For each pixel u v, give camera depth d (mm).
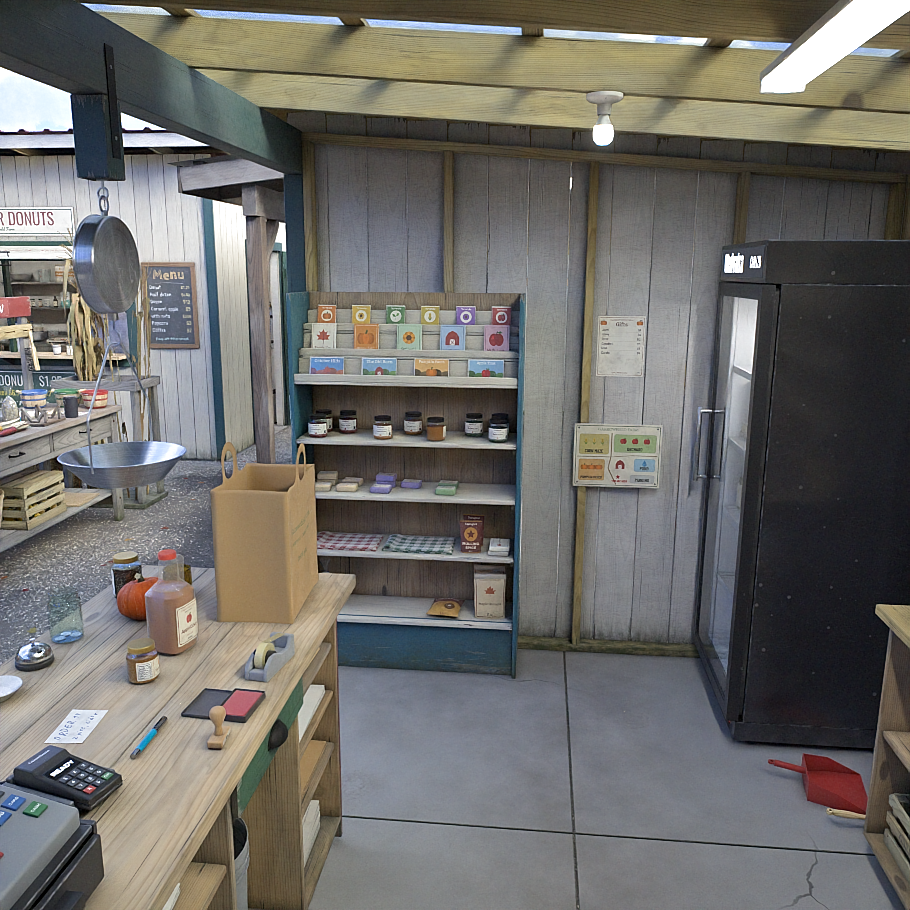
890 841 2526
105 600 2343
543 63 2416
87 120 2063
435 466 3945
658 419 3884
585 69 2407
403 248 3840
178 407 8048
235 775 1560
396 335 3709
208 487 7159
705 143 3609
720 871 2596
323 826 2634
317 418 3694
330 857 2648
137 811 1432
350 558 4090
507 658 3833
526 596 4140
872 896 2493
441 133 3715
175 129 2577
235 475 2327
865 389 2937
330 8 1839
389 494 3736
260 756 1812
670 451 3910
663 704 3599
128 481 2194
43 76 1872
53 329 11264
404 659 3888
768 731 3250
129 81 2175
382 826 2798
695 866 2617
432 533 4018
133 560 2329
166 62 2382
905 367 2907
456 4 1810
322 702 2504
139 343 6432
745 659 3210
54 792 1424
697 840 2737
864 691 3174
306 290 3851
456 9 1813
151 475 2222
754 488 3053
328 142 3706
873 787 2581
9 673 1917
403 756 3202
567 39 2395
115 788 1457
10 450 4874
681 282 3743
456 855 2661
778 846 2710
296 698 2078
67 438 5462
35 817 1192
